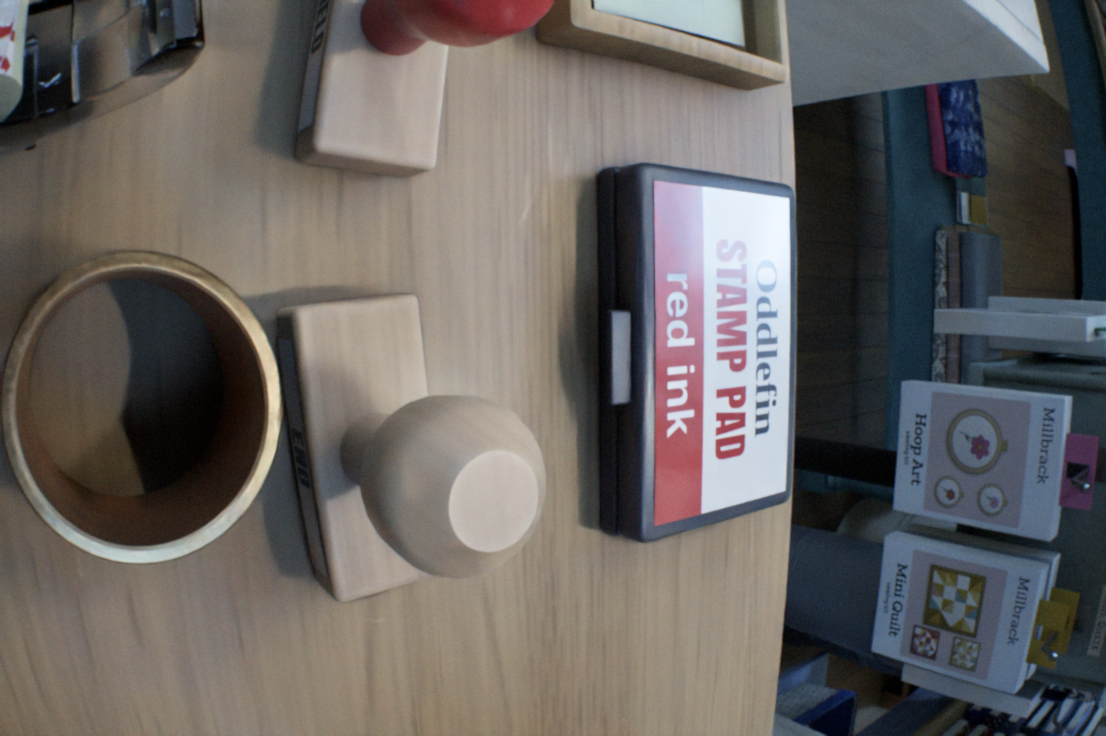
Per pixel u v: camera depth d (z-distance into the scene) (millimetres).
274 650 164
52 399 132
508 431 123
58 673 132
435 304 183
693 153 227
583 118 203
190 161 146
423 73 156
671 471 207
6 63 80
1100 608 528
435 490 114
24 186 124
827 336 1720
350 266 169
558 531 209
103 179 135
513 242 194
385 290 175
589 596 217
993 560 571
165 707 148
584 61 201
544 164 197
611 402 198
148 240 142
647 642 233
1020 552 580
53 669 131
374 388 156
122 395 142
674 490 208
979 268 1546
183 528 121
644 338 198
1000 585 563
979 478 593
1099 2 946
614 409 208
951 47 375
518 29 123
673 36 196
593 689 222
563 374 206
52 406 132
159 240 144
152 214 142
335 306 150
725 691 258
